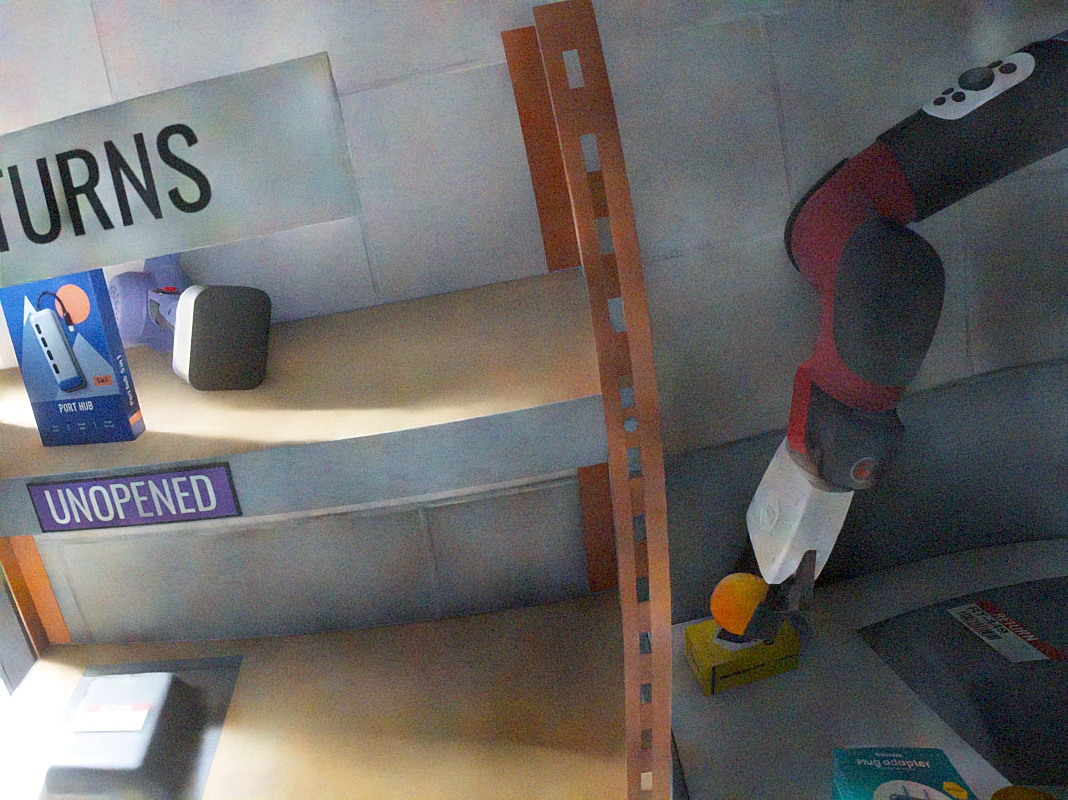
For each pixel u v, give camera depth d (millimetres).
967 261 767
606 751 650
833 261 561
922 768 540
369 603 976
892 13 742
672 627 901
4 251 582
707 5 789
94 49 920
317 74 521
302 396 669
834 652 747
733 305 836
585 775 629
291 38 878
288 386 701
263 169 537
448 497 934
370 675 869
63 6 918
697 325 848
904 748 558
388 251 898
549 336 664
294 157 532
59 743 775
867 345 514
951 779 528
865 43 756
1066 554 768
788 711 694
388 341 760
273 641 979
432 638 910
